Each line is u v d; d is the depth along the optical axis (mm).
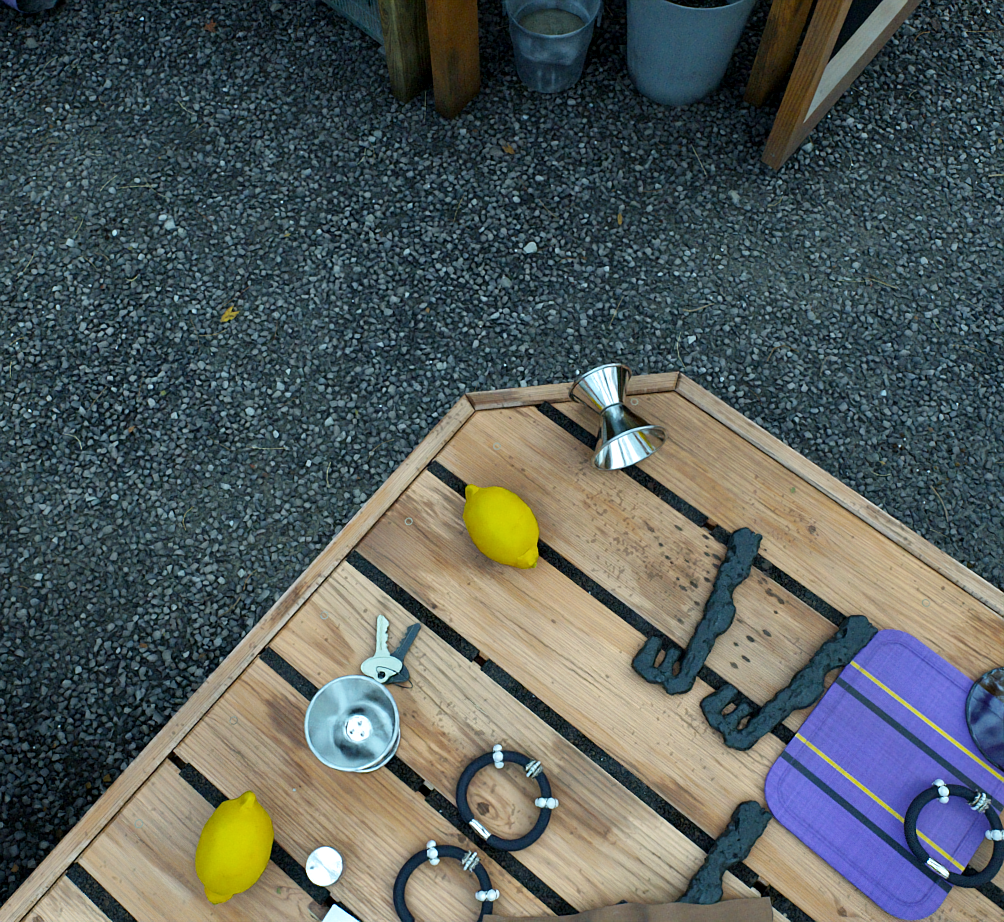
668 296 1791
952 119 1924
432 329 1773
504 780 721
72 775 1500
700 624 750
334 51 2001
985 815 707
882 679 741
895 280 1802
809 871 698
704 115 1937
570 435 818
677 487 801
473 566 778
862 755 722
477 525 748
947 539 1622
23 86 1973
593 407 794
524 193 1875
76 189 1884
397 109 1946
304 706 740
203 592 1599
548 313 1775
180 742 734
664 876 697
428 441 817
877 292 1793
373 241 1833
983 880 684
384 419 1709
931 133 1919
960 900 690
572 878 697
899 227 1842
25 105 1954
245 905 692
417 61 1884
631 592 770
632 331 1768
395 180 1885
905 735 727
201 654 1559
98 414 1712
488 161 1899
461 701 741
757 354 1750
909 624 760
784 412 1709
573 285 1800
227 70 1985
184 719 738
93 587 1605
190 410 1716
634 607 766
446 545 785
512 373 1736
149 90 1969
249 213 1858
